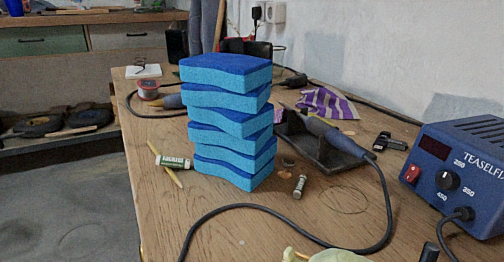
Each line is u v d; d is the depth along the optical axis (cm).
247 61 35.2
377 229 32.2
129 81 84.5
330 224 32.9
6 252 122.9
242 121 33.2
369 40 67.9
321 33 82.5
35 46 152.4
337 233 31.7
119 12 173.2
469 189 31.3
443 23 52.6
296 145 47.2
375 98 69.3
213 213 34.0
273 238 31.0
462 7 49.4
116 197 155.8
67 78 217.4
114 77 88.4
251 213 34.5
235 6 131.7
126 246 125.9
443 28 52.7
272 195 37.5
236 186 39.2
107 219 140.8
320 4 80.8
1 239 129.3
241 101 34.0
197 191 38.3
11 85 204.2
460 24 50.1
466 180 31.7
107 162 187.5
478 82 49.1
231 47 80.6
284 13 96.0
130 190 161.2
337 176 41.4
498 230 29.7
